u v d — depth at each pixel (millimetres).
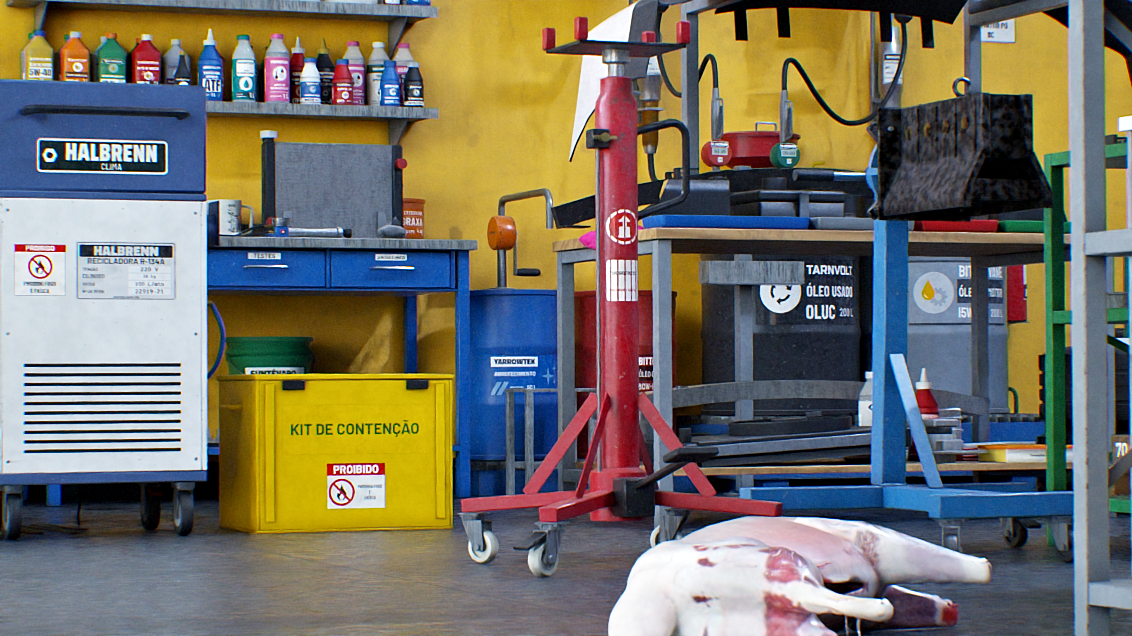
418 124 10461
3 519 7268
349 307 10351
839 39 11077
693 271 10834
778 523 4288
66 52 9798
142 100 7357
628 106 6057
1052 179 6759
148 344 7346
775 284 9908
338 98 10127
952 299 10420
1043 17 11400
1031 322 11346
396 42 10336
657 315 7661
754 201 8200
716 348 10328
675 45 6037
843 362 10285
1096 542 3794
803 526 4305
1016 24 11356
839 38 11077
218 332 10176
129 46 10089
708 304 10380
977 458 8213
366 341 10370
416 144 10456
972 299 8842
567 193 10661
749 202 8236
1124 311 6458
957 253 8616
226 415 7821
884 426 6551
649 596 3872
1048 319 6763
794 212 8204
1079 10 3811
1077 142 3814
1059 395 6751
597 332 6043
